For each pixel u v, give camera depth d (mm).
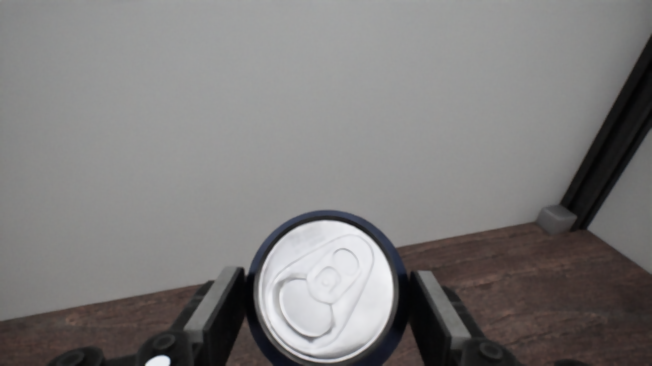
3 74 262
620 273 481
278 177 386
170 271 420
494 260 497
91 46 268
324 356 98
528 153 479
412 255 502
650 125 455
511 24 358
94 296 409
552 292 449
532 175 509
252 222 412
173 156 337
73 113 291
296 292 106
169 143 329
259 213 407
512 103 419
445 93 384
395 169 427
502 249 518
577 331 400
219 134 338
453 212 506
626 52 423
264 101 331
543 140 472
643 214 482
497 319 411
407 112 384
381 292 104
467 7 334
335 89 345
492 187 499
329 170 400
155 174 343
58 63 268
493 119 425
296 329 101
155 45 279
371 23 317
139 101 300
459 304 104
